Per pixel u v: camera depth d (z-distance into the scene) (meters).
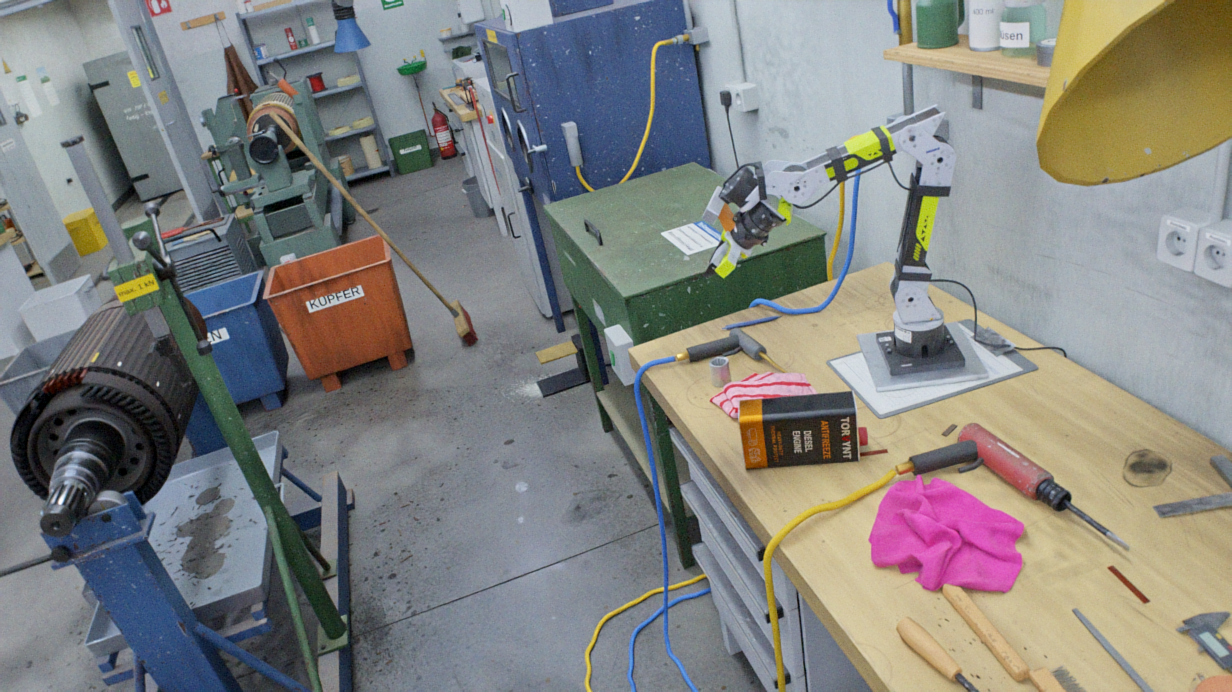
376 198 6.970
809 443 1.299
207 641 1.861
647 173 2.842
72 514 1.513
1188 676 0.847
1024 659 0.922
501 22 2.995
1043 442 1.253
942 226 1.752
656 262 2.057
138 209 8.992
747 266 1.989
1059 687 0.868
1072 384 1.367
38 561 1.584
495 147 3.854
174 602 1.756
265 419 3.719
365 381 3.860
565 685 2.065
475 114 4.932
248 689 2.249
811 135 2.190
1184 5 0.627
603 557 2.466
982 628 0.953
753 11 2.277
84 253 7.553
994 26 1.297
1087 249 1.361
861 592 1.070
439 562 2.593
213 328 3.508
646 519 2.582
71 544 1.616
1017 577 1.032
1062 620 0.957
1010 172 1.490
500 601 2.384
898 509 1.181
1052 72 0.588
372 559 2.670
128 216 8.765
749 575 1.459
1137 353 1.319
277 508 1.967
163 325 1.438
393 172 7.511
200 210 6.781
